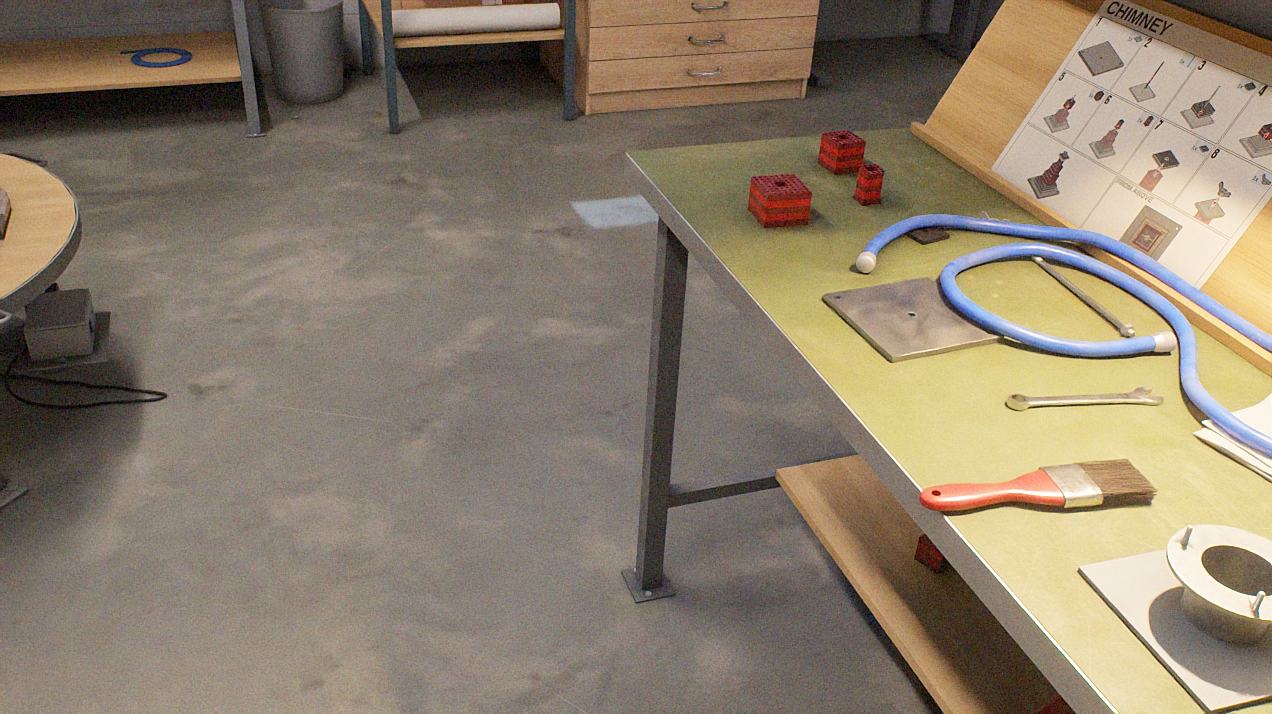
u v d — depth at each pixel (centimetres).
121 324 289.4
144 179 365.7
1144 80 153.7
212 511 229.6
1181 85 148.6
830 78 472.2
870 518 199.1
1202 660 88.6
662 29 423.3
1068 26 167.7
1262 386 124.3
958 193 166.2
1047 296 140.1
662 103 442.4
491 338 291.3
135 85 385.3
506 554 222.5
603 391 272.8
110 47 415.6
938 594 183.6
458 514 232.1
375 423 257.7
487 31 409.1
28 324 240.8
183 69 398.4
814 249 148.4
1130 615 92.5
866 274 143.0
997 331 129.5
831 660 202.6
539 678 196.2
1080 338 131.6
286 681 193.2
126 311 295.0
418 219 349.2
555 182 377.8
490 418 261.3
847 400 118.5
